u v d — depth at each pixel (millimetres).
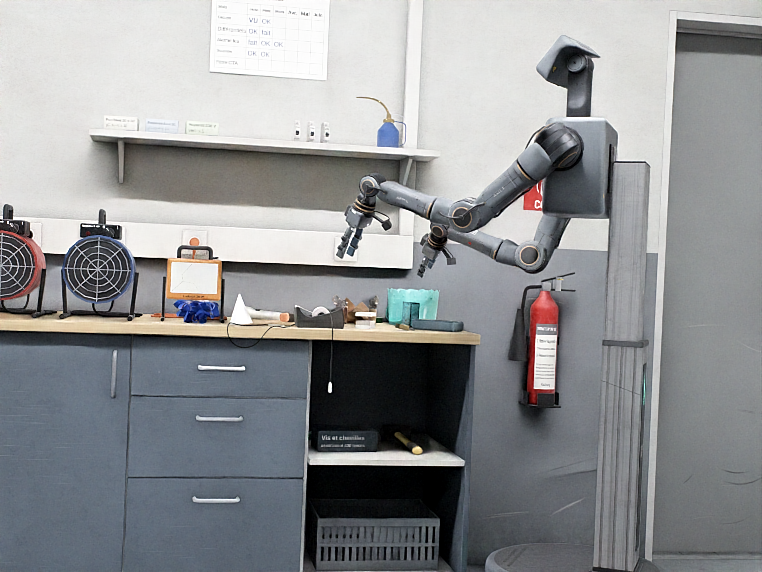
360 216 3270
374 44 4031
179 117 3913
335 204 4018
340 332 3382
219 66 3930
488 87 4110
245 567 3368
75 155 3853
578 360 4193
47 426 3256
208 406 3338
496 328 4133
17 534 3248
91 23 3853
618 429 3097
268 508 3376
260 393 3365
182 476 3328
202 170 3931
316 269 4008
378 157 3989
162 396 3319
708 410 4464
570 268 4180
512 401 4150
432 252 3598
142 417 3304
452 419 3692
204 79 3926
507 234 4135
